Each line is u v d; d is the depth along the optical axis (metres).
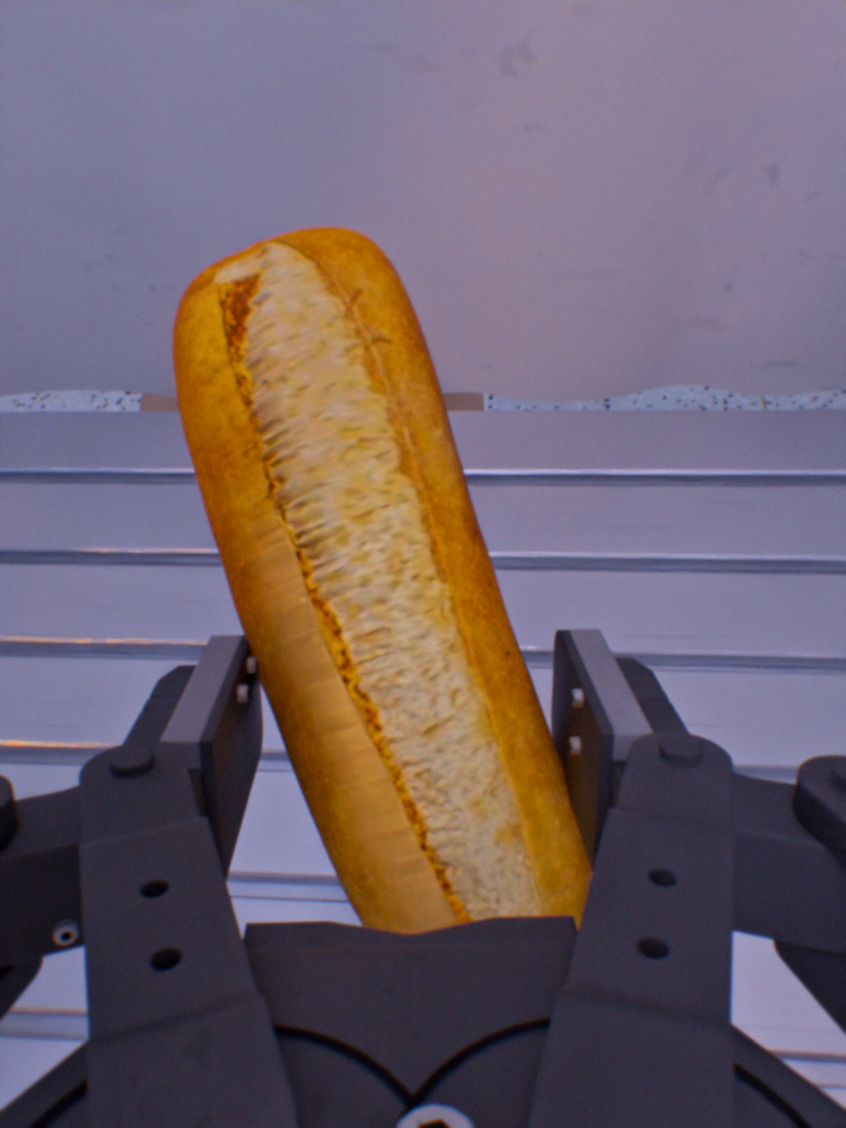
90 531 0.483
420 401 0.142
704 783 0.104
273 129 0.391
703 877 0.081
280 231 0.432
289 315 0.138
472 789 0.131
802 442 0.485
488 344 0.490
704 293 0.461
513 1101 0.067
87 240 0.453
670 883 0.082
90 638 0.446
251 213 0.426
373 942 0.084
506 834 0.131
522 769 0.136
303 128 0.392
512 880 0.131
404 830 0.129
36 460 0.514
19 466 0.513
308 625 0.131
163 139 0.399
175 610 0.451
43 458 0.515
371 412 0.137
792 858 0.103
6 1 0.363
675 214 0.419
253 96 0.380
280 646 0.136
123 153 0.407
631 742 0.117
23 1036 0.348
